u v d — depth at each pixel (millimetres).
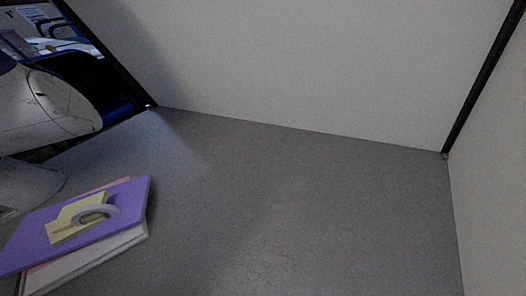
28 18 2337
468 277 350
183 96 746
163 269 380
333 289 358
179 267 383
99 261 383
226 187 523
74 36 2678
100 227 409
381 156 615
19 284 342
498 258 279
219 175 554
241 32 500
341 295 351
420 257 399
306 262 391
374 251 407
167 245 413
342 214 468
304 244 416
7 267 351
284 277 371
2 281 363
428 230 441
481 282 309
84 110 483
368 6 393
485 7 351
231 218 458
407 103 531
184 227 442
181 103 781
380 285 363
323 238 426
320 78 541
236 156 610
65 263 371
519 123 288
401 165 587
